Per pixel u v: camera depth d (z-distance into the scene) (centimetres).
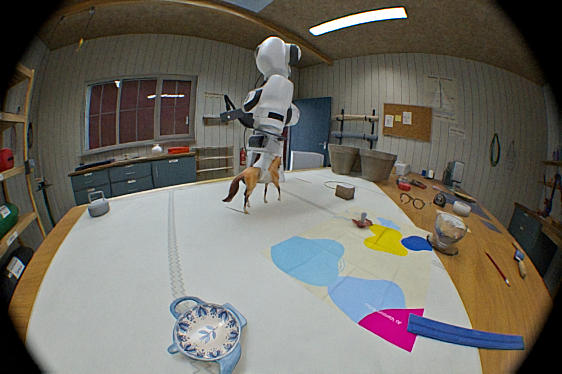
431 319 12.6
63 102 67.0
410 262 25.9
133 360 7.1
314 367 10.9
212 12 118.5
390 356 10.2
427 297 16.9
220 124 268.4
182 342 11.1
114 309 11.9
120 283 16.4
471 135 122.9
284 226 40.4
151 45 133.1
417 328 12.3
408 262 26.0
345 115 273.7
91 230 26.0
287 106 43.0
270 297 20.5
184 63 184.4
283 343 13.9
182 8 93.0
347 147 105.4
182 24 128.0
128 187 158.7
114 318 10.7
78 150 114.8
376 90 226.8
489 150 102.0
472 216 48.1
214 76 227.1
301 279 24.0
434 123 168.5
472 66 74.9
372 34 144.9
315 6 113.0
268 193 64.6
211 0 93.3
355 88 255.3
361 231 38.8
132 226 32.6
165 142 209.3
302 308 18.8
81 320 6.9
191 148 248.1
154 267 22.1
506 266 13.0
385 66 196.4
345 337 14.1
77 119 98.5
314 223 42.6
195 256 27.0
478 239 28.9
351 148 105.3
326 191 71.7
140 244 26.9
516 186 65.9
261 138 41.8
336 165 115.9
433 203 64.9
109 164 131.8
